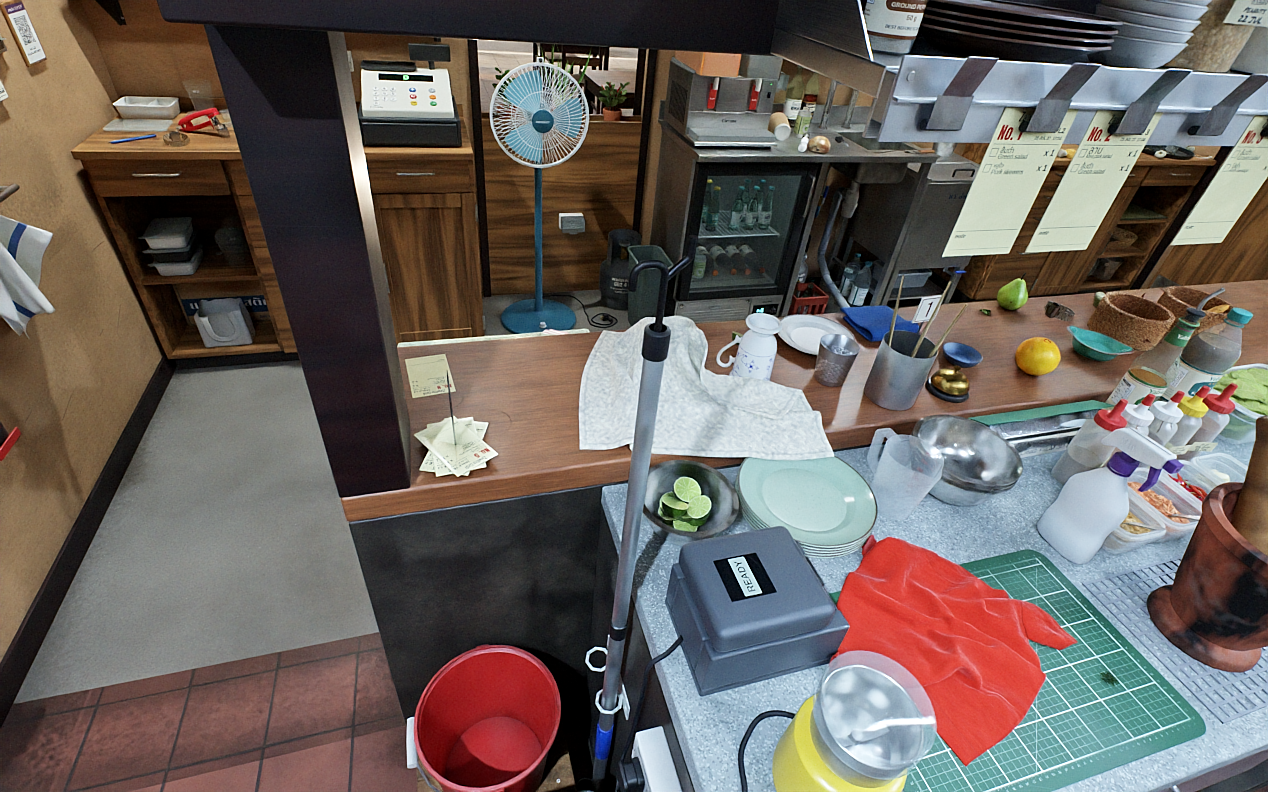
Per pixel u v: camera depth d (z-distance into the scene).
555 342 1.283
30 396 1.704
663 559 0.934
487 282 3.249
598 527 1.109
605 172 3.084
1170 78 0.478
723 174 2.684
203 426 2.331
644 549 0.946
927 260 3.354
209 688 1.581
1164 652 0.881
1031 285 3.693
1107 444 0.932
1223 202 0.610
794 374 1.269
